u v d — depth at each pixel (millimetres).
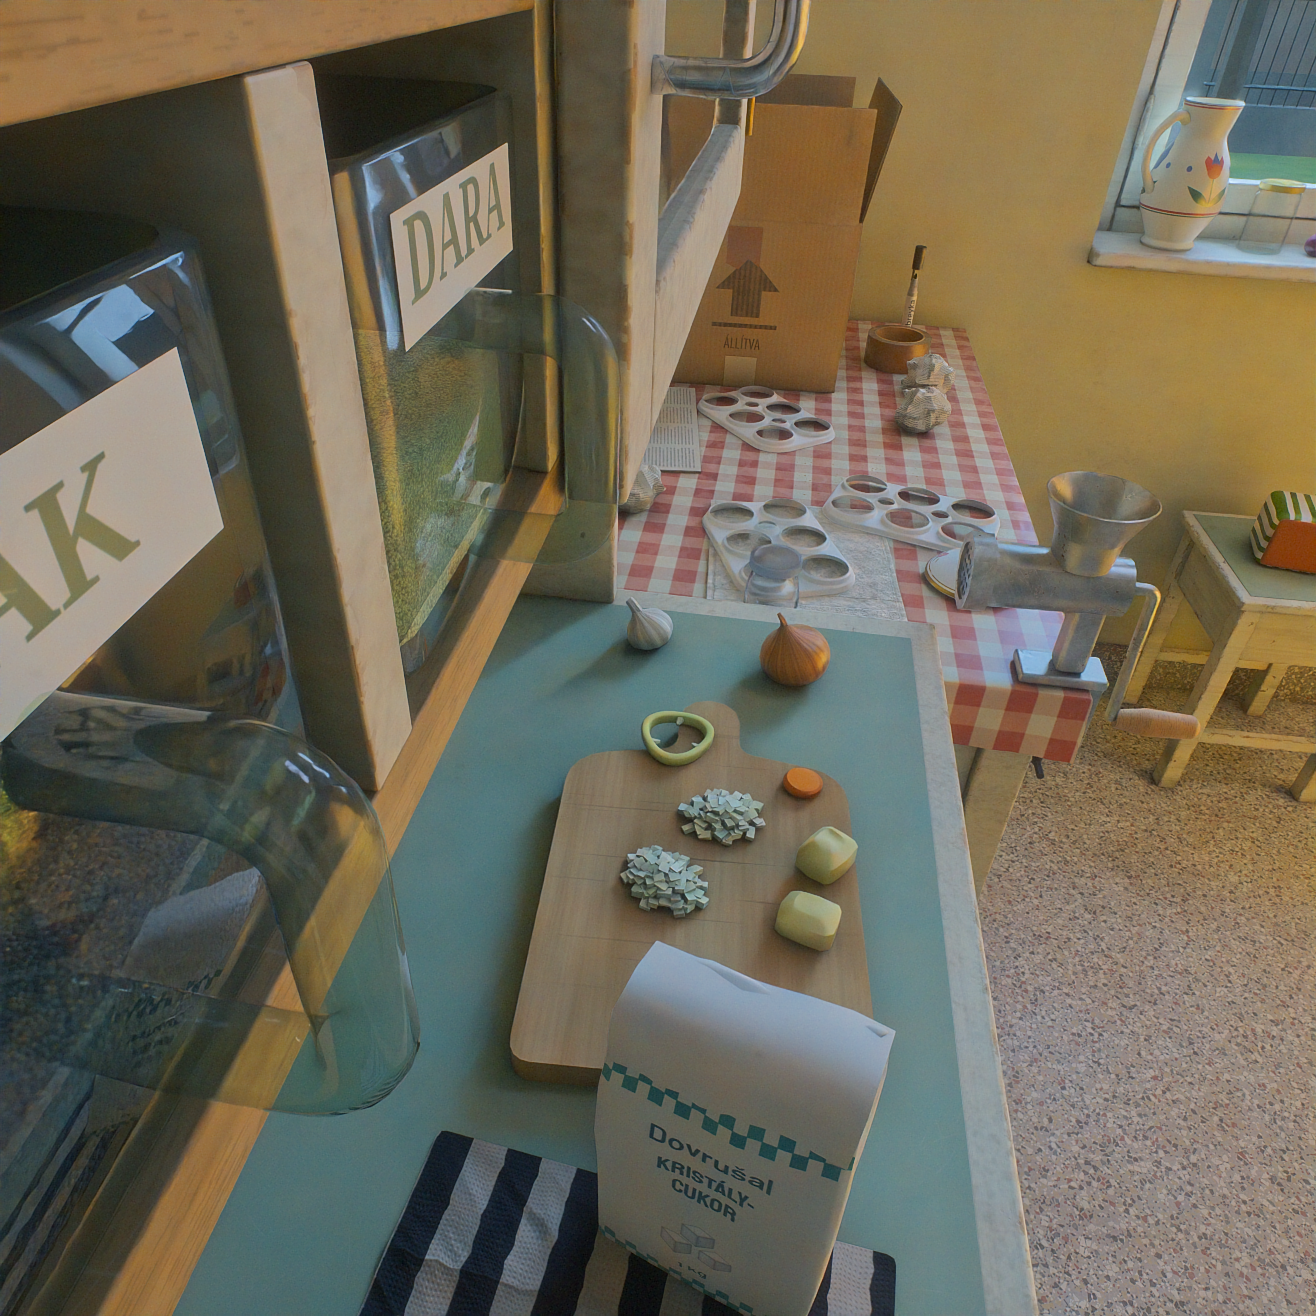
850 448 1347
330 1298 417
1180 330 1768
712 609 858
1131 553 2041
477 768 683
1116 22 1517
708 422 1402
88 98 85
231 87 108
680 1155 359
